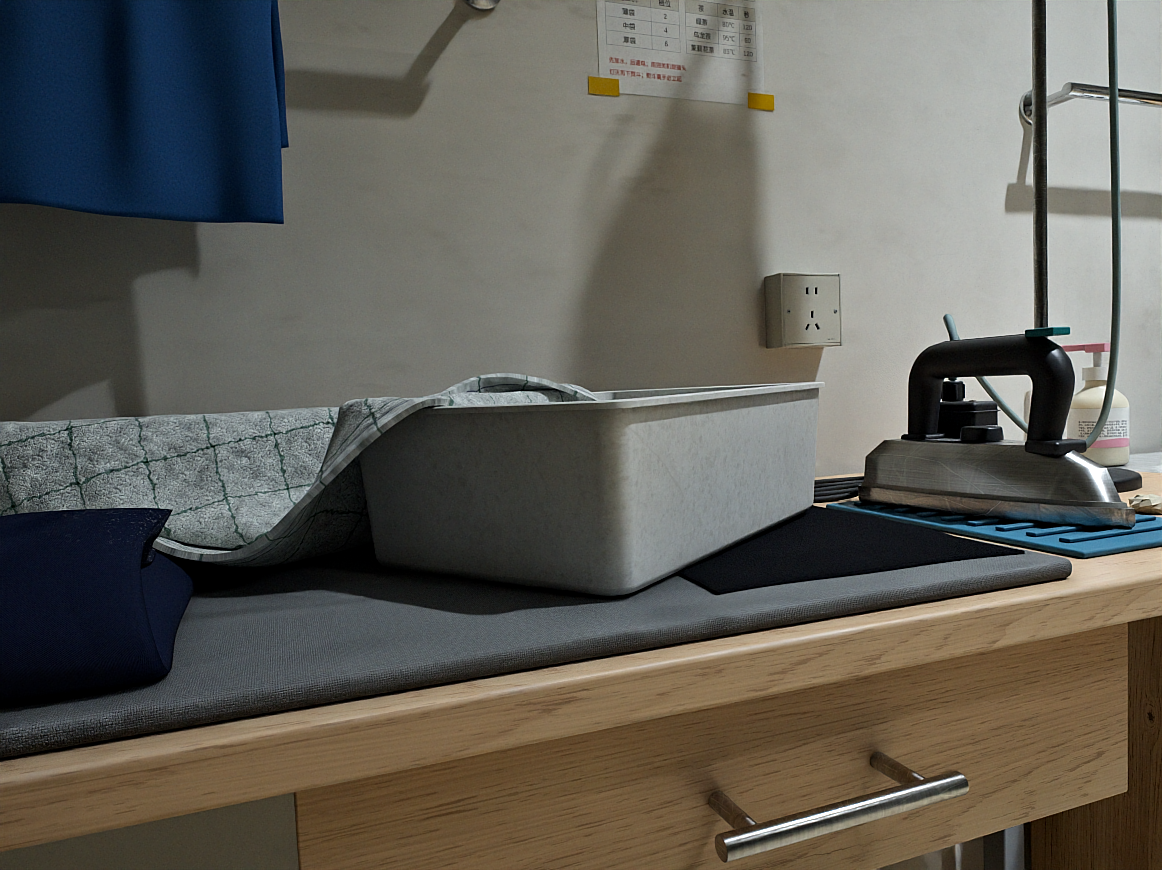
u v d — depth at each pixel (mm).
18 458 544
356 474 524
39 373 701
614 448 387
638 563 404
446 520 457
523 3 837
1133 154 1163
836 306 952
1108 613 438
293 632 370
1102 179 1143
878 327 1017
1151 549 513
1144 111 1167
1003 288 1087
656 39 891
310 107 769
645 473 404
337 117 778
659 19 891
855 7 983
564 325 869
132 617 303
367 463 488
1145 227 1179
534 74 845
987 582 426
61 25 633
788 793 418
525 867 368
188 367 742
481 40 824
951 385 710
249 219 685
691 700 349
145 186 650
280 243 765
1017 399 1105
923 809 451
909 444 680
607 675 335
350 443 446
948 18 1034
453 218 822
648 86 890
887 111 1007
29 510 536
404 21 796
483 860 361
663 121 900
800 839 368
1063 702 486
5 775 263
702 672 350
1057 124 1108
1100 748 499
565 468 402
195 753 280
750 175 942
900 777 414
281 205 690
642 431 399
